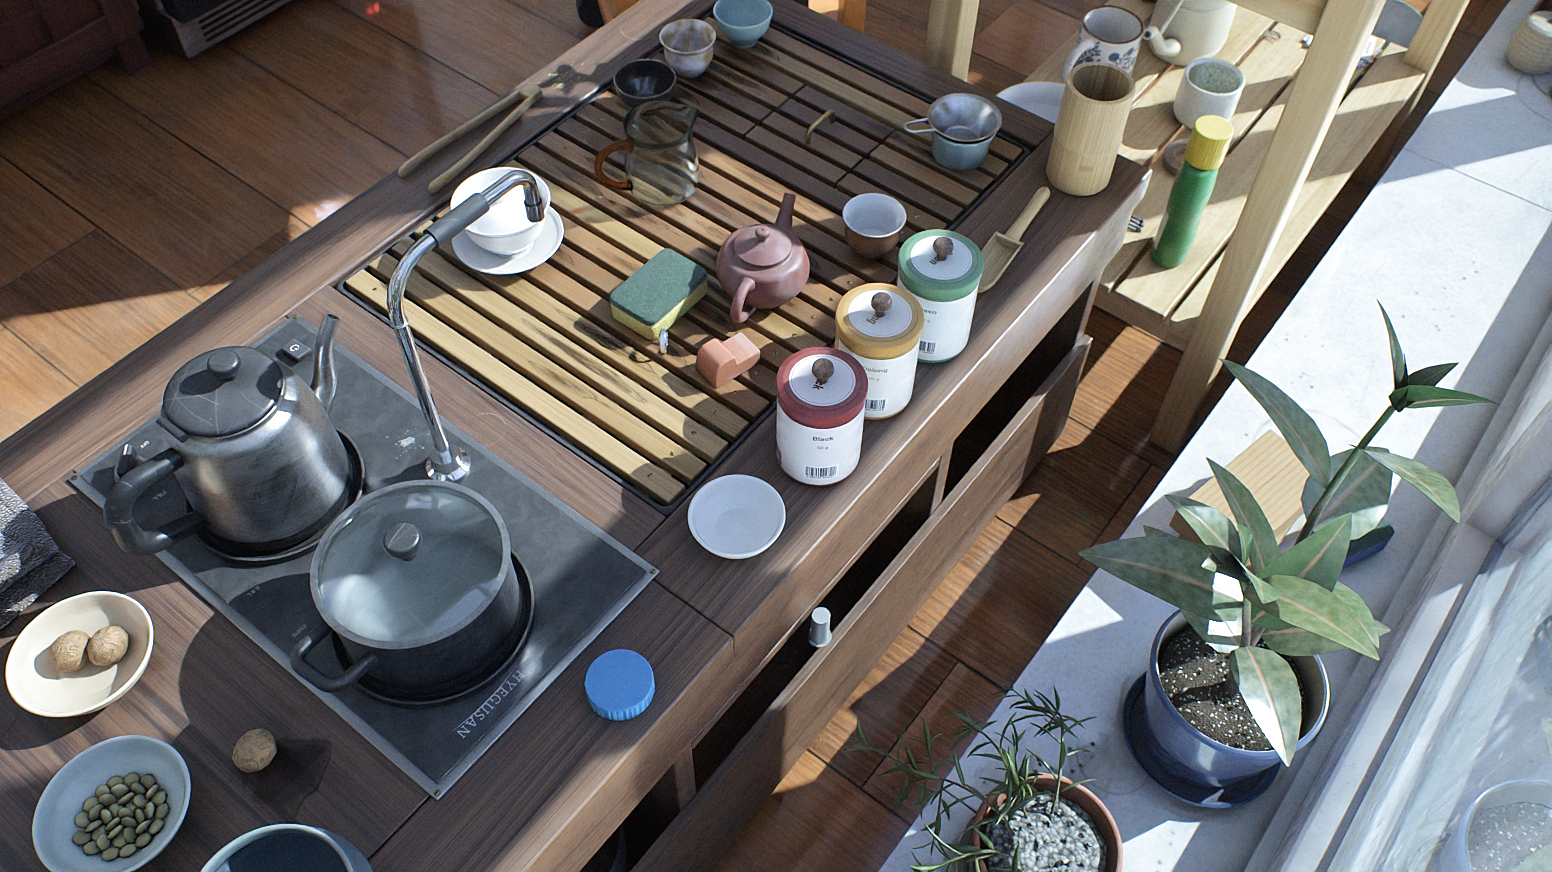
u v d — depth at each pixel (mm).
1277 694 1025
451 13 2270
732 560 1030
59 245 1906
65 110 2095
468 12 2272
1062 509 1641
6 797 904
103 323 1813
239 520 982
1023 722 1269
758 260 1154
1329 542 995
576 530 1039
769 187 1301
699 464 1089
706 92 1394
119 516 920
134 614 970
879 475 1085
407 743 926
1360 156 1735
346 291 1211
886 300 1042
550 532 1037
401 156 2037
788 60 1429
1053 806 1128
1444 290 1638
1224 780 1175
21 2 1921
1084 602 1353
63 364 1766
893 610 1404
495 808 903
